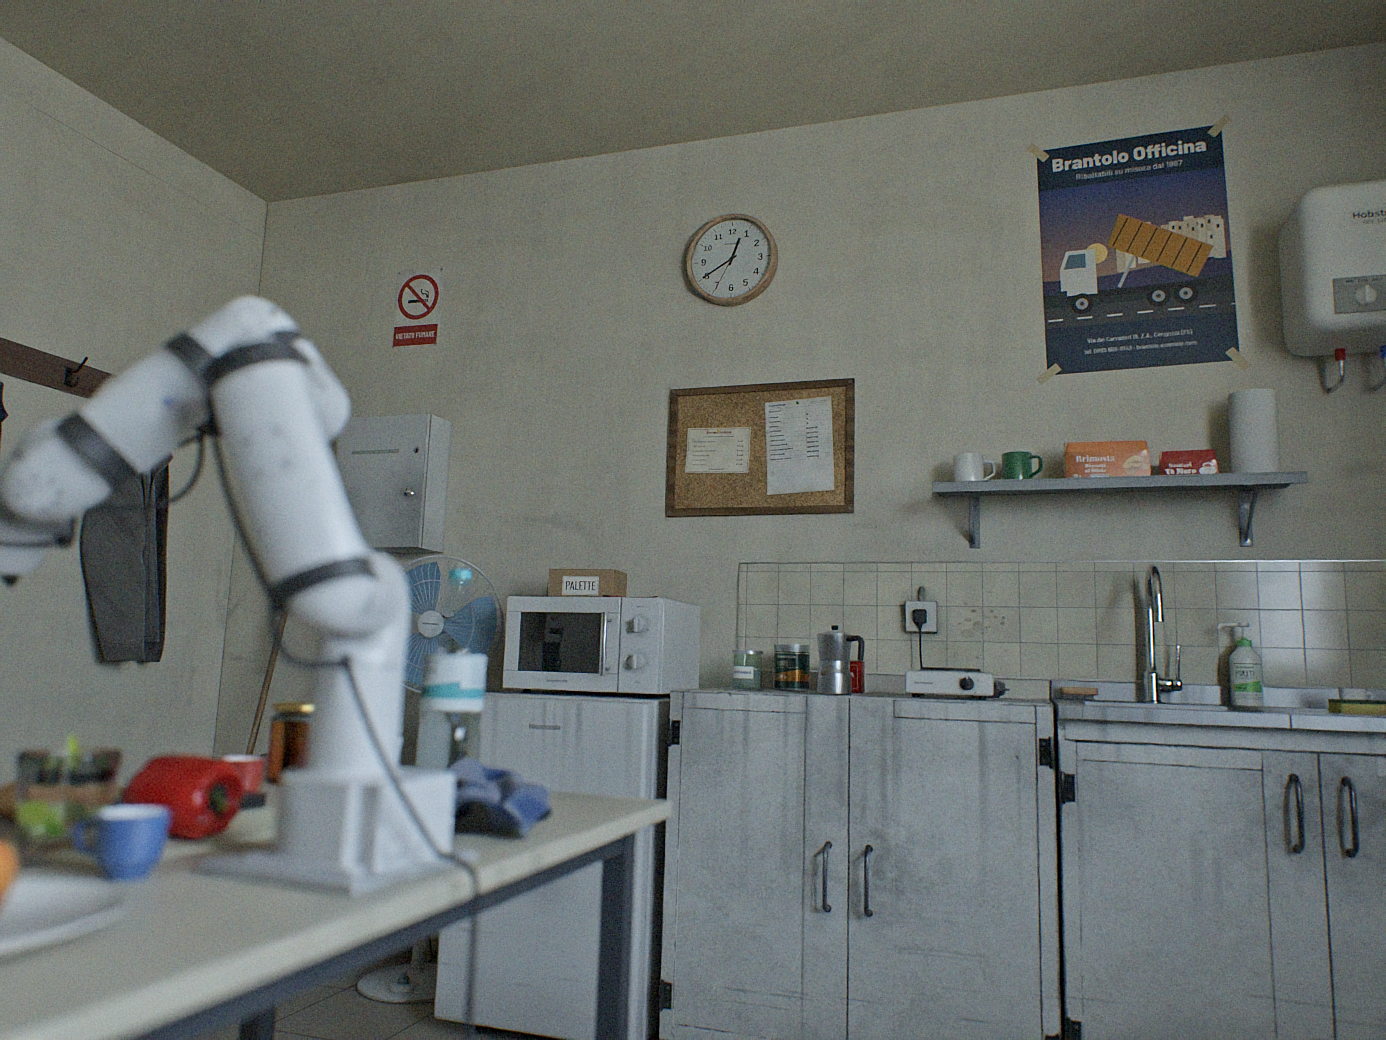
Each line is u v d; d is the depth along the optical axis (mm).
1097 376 2845
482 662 1428
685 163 3370
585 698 2576
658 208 3377
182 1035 653
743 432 3148
